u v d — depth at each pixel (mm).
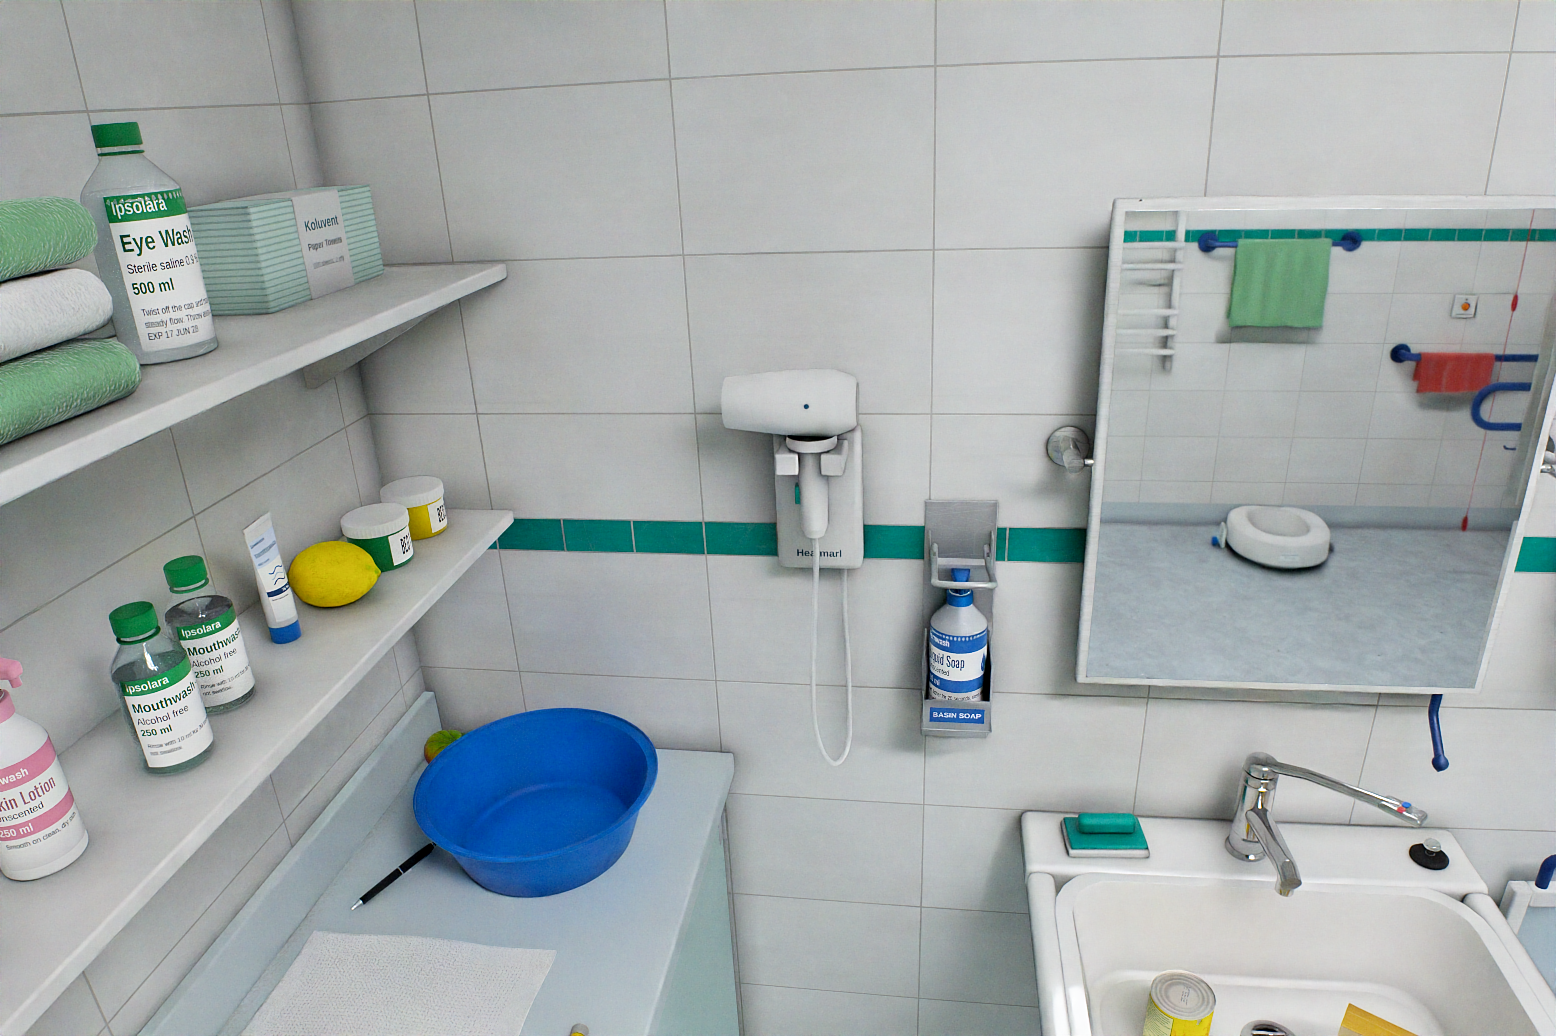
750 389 1147
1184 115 1065
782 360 1240
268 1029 1037
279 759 864
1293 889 1176
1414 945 1249
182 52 987
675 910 1188
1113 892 1307
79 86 863
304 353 827
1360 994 1264
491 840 1310
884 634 1368
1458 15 987
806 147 1138
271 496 1153
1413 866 1288
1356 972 1275
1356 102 1034
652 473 1326
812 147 1137
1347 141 1050
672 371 1266
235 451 1089
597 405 1300
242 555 1104
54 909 681
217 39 1037
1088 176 1105
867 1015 1655
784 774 1485
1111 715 1365
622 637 1433
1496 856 1362
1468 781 1323
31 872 704
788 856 1545
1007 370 1203
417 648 1496
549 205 1207
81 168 870
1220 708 1336
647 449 1313
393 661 1430
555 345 1276
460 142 1193
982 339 1193
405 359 1315
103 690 909
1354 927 1266
